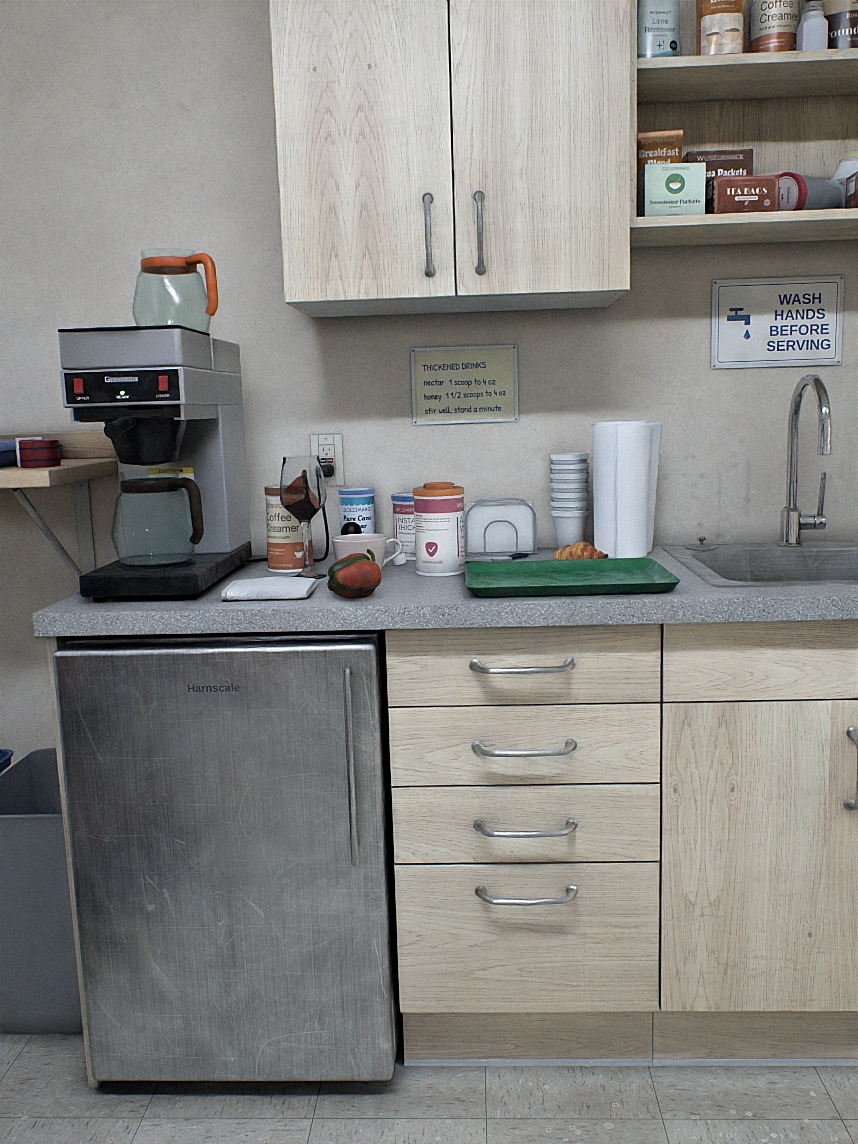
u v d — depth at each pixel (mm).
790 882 1729
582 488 2109
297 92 1793
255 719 1680
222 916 1741
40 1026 2013
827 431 1898
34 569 2290
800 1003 1765
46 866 1937
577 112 1778
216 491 1929
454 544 1903
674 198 1883
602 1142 1677
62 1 2087
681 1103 1764
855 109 2038
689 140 2061
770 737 1688
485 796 1727
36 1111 1795
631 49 1813
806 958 1750
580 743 1704
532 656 1683
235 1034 1777
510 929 1765
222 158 2125
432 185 1809
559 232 1813
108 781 1709
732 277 2121
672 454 2186
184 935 1750
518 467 2205
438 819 1737
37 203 2157
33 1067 1917
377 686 1673
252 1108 1785
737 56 1818
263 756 1690
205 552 1950
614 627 1669
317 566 2073
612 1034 1861
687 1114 1736
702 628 1663
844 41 1864
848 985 1755
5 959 1984
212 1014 1773
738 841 1721
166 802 1711
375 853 1710
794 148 2055
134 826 1721
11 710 2349
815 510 2193
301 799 1699
